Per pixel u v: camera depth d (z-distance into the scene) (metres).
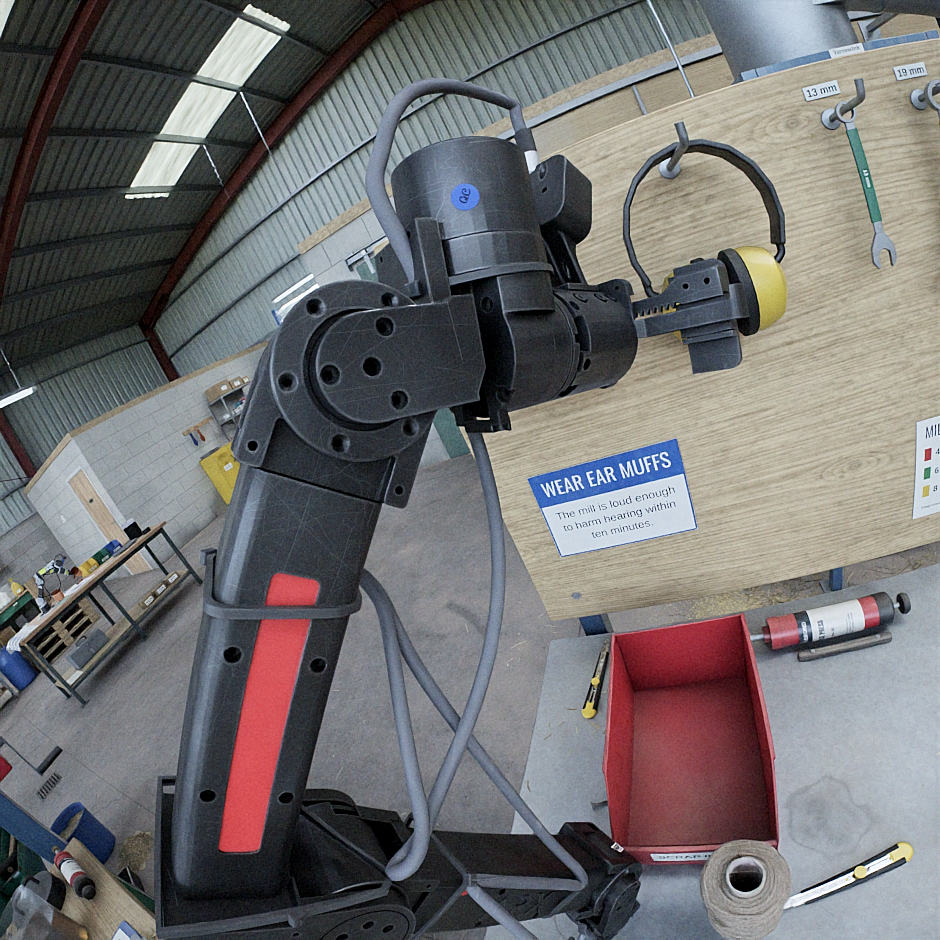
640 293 0.443
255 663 0.135
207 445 7.794
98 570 3.794
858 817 0.297
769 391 0.450
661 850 0.333
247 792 0.135
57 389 8.402
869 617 0.445
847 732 0.376
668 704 0.528
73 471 5.960
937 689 0.346
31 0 2.092
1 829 1.006
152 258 8.848
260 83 6.091
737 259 0.328
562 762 0.526
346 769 1.657
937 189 0.284
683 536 0.573
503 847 0.254
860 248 0.345
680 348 0.459
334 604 0.147
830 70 0.269
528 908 0.233
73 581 7.771
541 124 1.776
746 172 0.316
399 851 0.165
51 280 6.571
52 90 3.166
